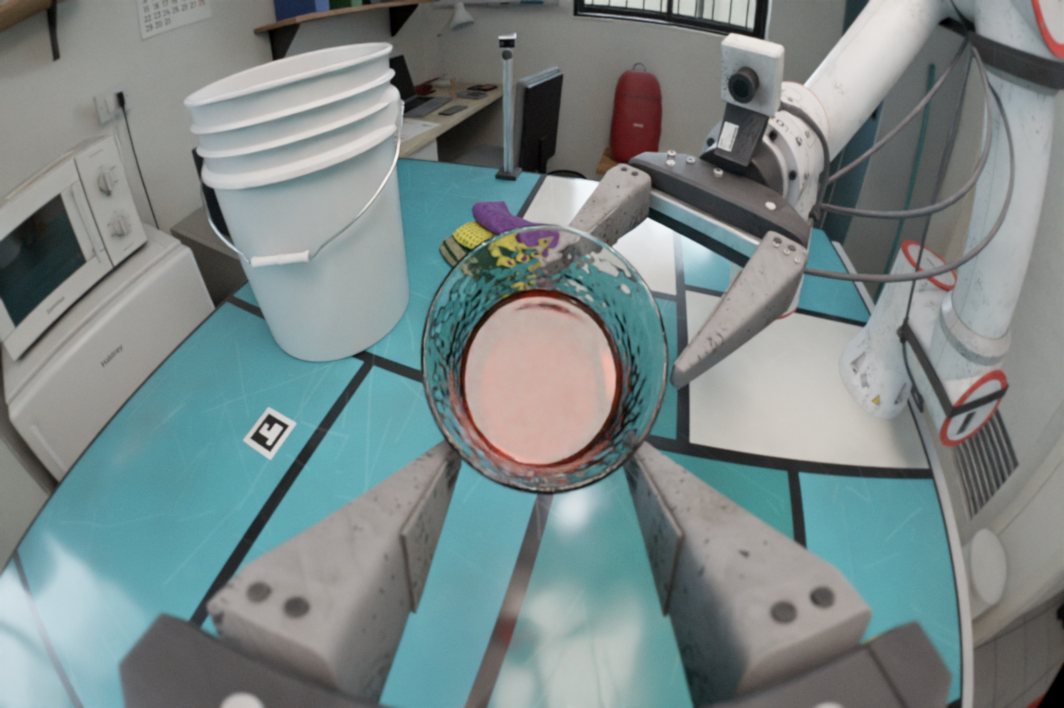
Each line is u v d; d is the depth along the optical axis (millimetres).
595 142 2270
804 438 411
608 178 227
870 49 256
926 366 287
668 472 95
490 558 346
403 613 68
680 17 1815
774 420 442
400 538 73
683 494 82
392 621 62
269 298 492
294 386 516
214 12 1055
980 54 141
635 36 1887
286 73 572
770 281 150
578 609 301
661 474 94
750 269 157
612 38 1941
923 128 930
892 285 387
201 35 1036
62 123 628
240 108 347
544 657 267
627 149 1951
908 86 931
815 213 266
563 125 2298
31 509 299
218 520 344
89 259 545
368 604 54
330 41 1649
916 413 389
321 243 459
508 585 324
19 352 369
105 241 582
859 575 251
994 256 175
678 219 220
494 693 242
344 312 522
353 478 412
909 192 1047
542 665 261
